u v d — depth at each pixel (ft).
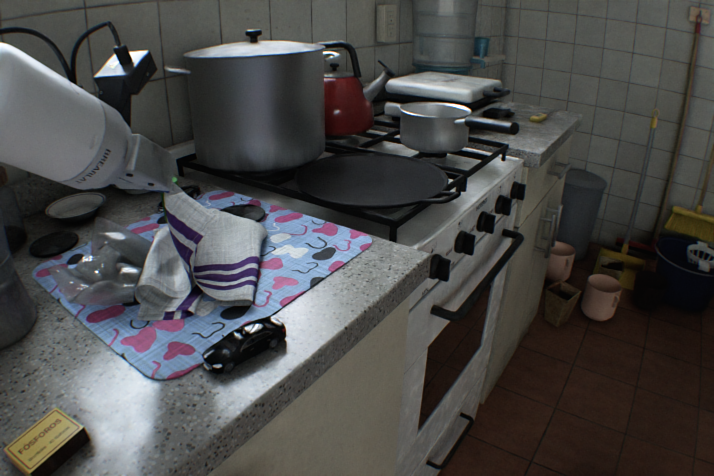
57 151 0.979
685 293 6.059
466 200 2.656
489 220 2.687
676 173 6.810
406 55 5.183
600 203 7.804
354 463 2.112
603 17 6.609
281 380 1.294
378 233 2.287
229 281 1.715
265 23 3.395
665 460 3.908
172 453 1.048
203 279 1.694
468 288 2.924
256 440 1.401
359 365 1.855
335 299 1.651
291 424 1.548
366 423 2.087
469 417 3.762
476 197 2.637
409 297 2.086
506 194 3.106
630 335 5.743
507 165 3.228
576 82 7.294
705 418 4.304
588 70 7.097
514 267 3.792
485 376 4.272
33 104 0.859
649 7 6.110
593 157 7.594
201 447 1.075
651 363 5.219
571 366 5.296
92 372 1.284
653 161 6.985
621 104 6.979
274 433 1.475
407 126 3.016
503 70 7.966
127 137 1.220
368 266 1.851
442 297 2.551
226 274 1.760
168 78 2.866
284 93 2.498
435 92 3.642
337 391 1.760
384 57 4.832
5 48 0.812
